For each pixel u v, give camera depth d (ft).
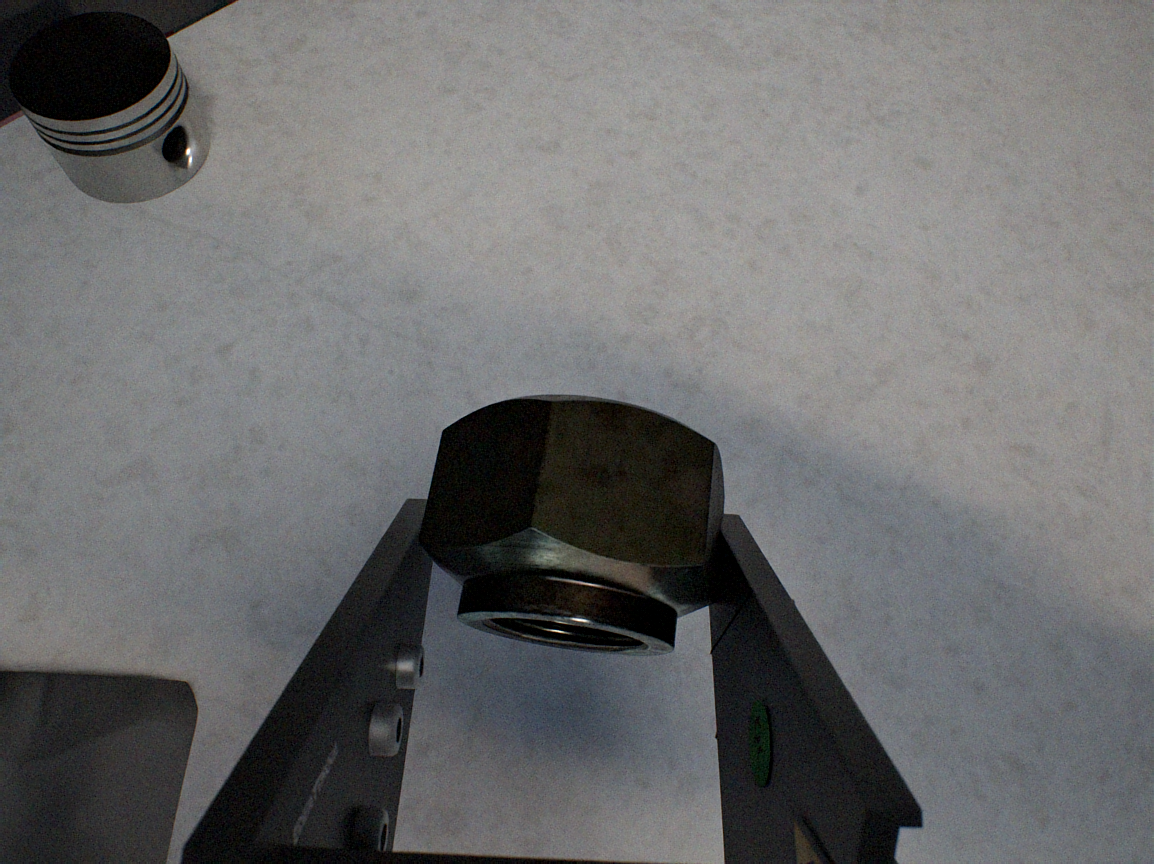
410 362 0.819
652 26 1.053
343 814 0.270
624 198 0.925
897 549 0.761
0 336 0.807
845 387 0.834
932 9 1.099
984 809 0.667
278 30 1.014
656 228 0.909
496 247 0.886
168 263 0.855
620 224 0.909
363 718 0.293
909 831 0.656
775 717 0.296
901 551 0.760
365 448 0.776
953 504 0.784
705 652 0.710
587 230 0.903
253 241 0.873
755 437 0.803
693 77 1.016
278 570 0.721
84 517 0.732
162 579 0.712
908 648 0.721
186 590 0.709
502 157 0.942
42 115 0.781
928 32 1.078
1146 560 0.769
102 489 0.744
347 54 1.001
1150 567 0.766
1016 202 0.956
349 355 0.819
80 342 0.809
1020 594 0.748
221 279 0.850
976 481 0.796
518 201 0.915
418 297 0.853
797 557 0.752
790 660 0.283
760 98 1.006
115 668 0.678
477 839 0.638
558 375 0.821
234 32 1.008
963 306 0.886
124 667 0.679
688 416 0.809
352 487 0.758
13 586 0.702
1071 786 0.678
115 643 0.686
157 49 0.826
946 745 0.687
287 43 1.004
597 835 0.644
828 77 1.030
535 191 0.923
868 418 0.819
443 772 0.657
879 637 0.724
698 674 0.702
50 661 0.677
